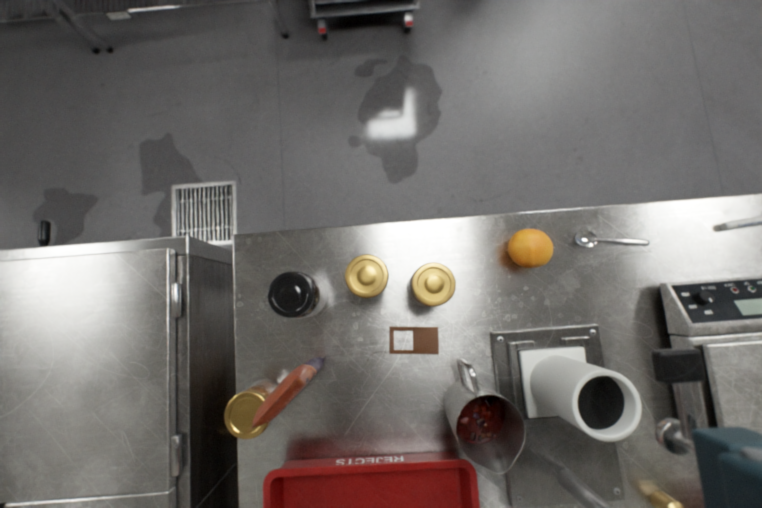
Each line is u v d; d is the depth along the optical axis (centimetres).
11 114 160.6
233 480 71.9
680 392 30.5
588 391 43.6
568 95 157.2
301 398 55.9
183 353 59.1
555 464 52.9
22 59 164.0
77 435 55.4
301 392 56.0
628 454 54.0
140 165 156.4
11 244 152.8
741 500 21.4
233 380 75.6
